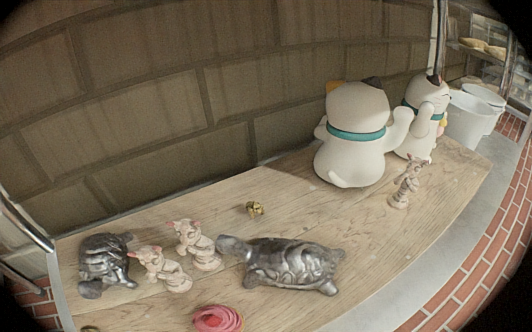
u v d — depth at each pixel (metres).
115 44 0.406
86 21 0.344
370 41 0.728
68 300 0.288
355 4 0.609
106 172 0.552
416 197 0.452
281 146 0.799
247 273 0.329
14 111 0.352
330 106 0.418
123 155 0.554
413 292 0.362
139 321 0.276
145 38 0.430
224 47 0.527
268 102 0.677
